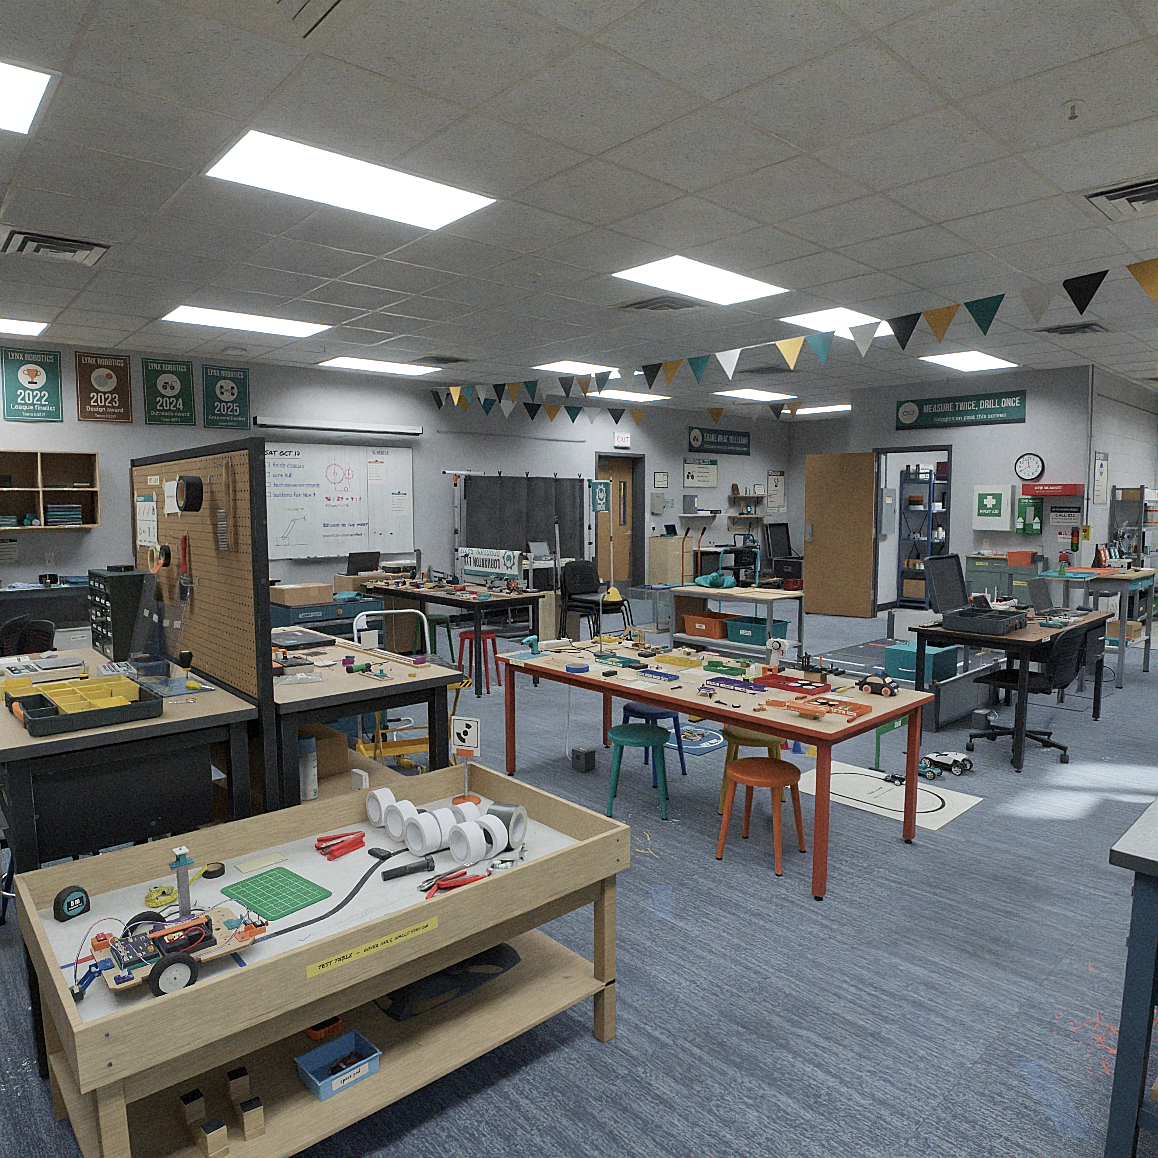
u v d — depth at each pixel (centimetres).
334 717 246.5
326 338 690.2
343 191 359.5
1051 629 455.1
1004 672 472.6
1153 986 151.1
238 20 226.4
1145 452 986.4
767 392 1040.9
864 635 881.6
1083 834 347.3
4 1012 223.5
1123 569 627.9
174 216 387.2
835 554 1028.2
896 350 748.4
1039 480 854.6
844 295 548.8
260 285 517.4
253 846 217.5
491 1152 177.6
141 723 207.7
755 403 1152.9
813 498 1041.0
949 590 478.1
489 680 666.6
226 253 448.7
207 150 314.6
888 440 980.7
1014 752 430.6
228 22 227.8
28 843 192.0
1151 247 430.4
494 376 910.1
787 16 227.9
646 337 695.1
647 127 300.3
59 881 185.8
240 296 544.2
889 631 857.9
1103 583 625.5
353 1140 180.6
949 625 452.4
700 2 221.8
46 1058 196.4
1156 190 349.4
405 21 230.4
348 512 880.6
